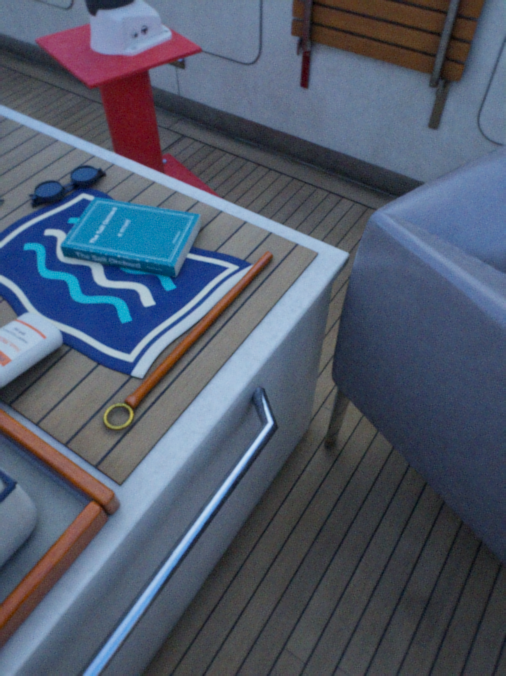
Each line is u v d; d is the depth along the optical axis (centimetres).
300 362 96.7
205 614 107.4
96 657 58.8
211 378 71.8
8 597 51.4
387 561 113.8
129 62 137.5
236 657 102.7
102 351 74.1
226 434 78.5
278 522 119.1
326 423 134.7
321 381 142.6
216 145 212.6
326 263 86.0
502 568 112.9
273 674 100.9
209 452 75.5
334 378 105.1
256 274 82.6
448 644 104.0
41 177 99.7
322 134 190.7
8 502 51.0
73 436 66.1
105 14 133.9
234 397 70.4
